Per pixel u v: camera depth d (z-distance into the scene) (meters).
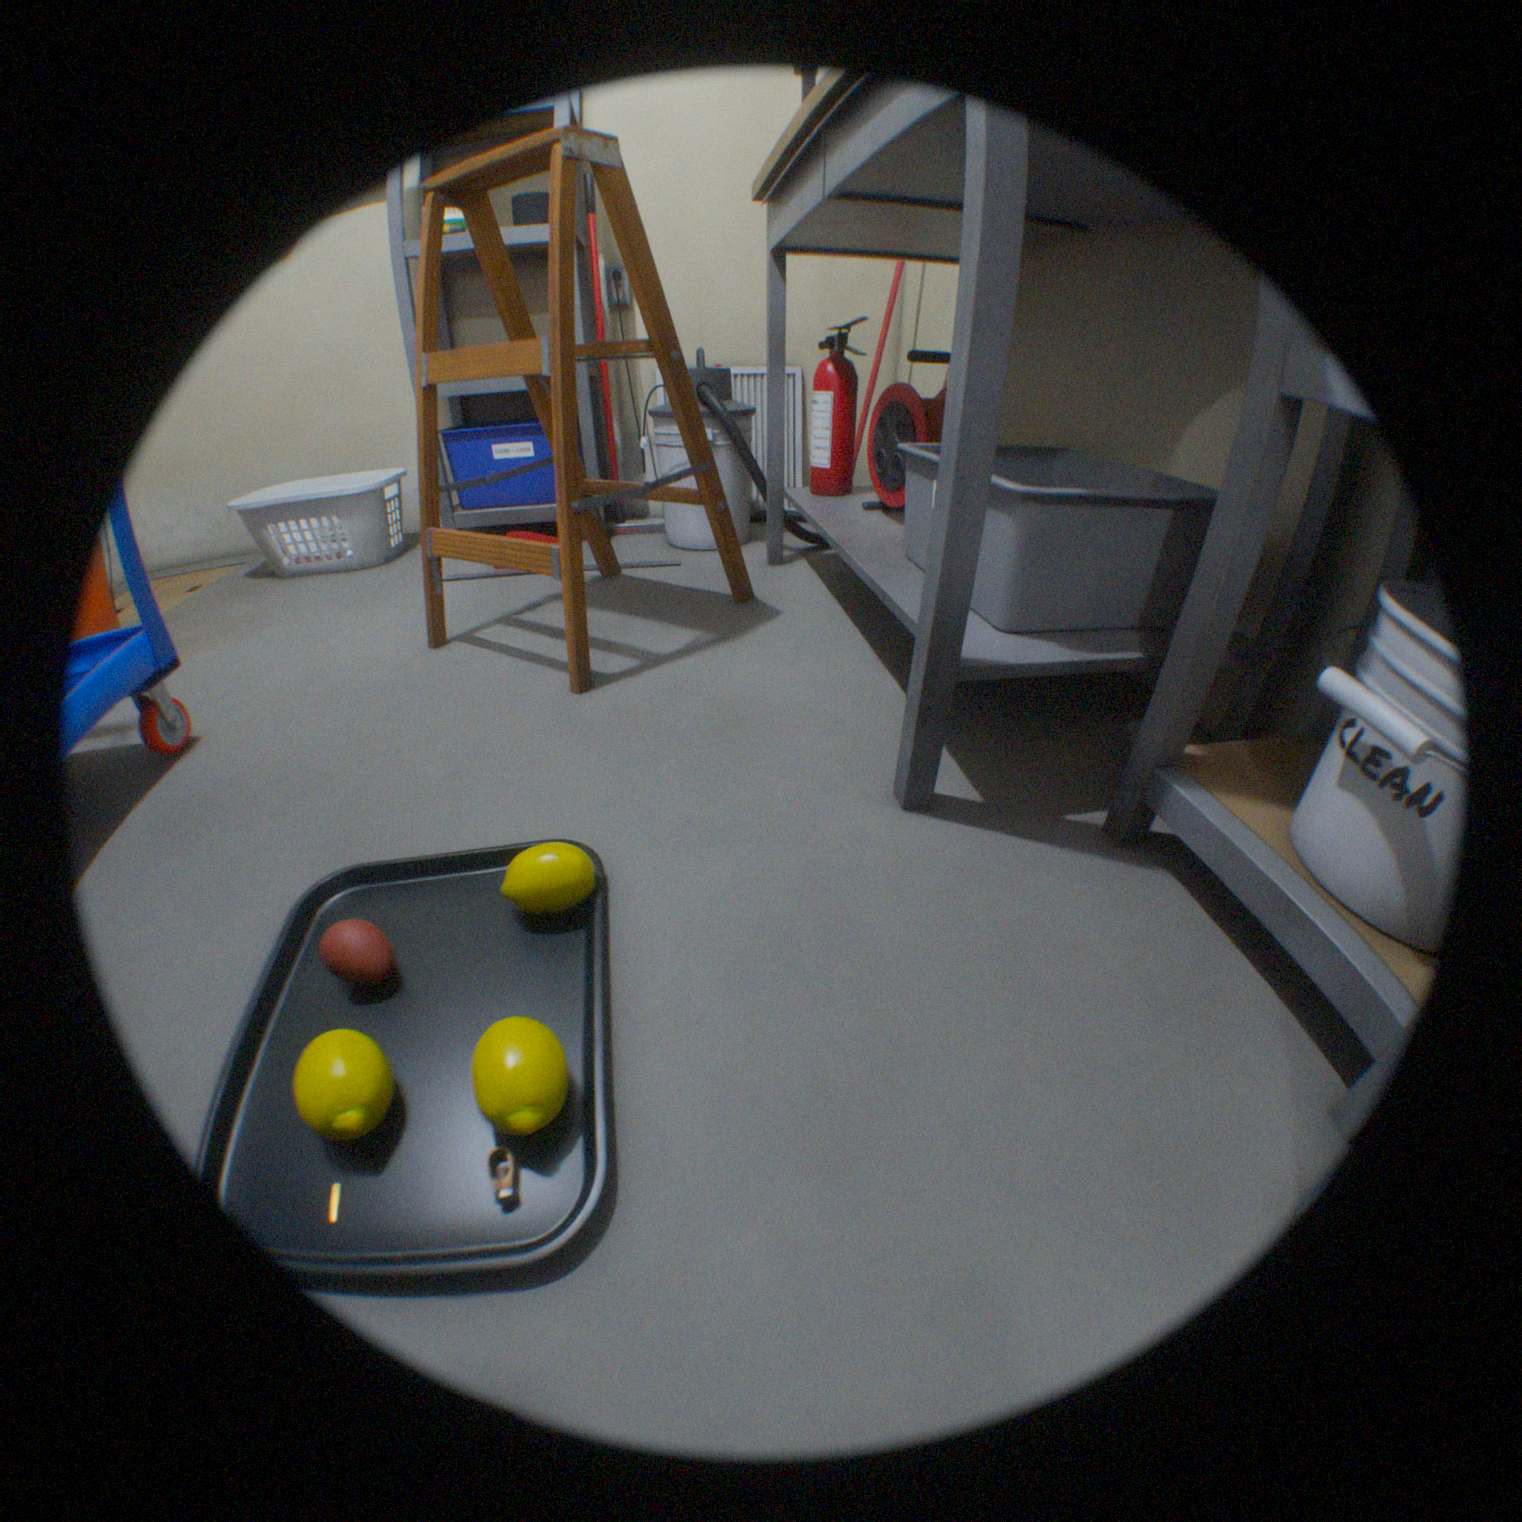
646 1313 0.349
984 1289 0.357
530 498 1.838
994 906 0.644
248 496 1.656
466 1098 0.465
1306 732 0.762
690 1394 0.309
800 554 1.774
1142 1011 0.531
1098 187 0.638
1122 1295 0.342
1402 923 0.421
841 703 1.019
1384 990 0.393
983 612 0.786
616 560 1.609
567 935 0.609
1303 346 0.408
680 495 1.234
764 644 1.226
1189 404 0.883
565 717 0.982
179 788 0.819
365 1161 0.416
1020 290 1.277
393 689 1.073
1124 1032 0.514
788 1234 0.392
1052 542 0.681
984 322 0.480
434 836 0.739
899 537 1.154
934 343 1.748
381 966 0.533
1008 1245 0.380
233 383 1.713
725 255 1.789
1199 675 0.586
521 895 0.593
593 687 1.070
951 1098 0.472
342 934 0.529
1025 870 0.688
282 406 1.799
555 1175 0.419
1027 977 0.568
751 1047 0.513
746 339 1.942
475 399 1.914
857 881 0.676
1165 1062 0.487
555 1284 0.361
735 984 0.566
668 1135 0.450
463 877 0.676
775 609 1.393
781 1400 0.307
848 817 0.769
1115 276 0.977
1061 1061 0.495
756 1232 0.393
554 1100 0.426
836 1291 0.361
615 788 0.821
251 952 0.579
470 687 1.075
